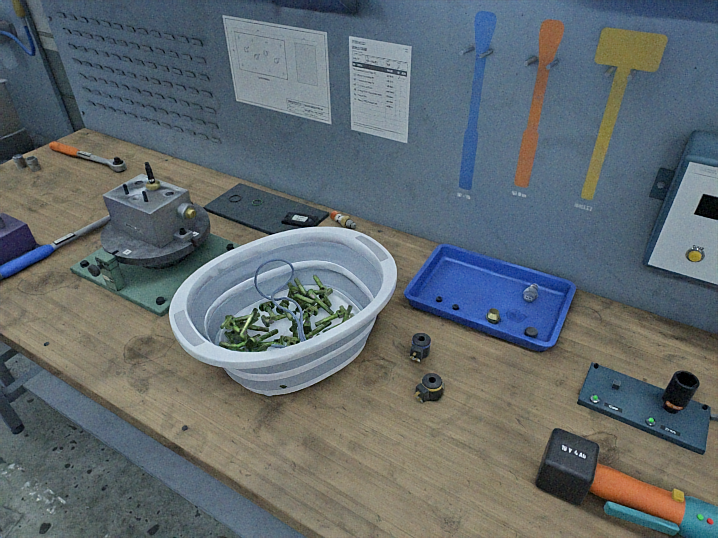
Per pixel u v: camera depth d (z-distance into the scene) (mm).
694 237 884
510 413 937
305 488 835
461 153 1152
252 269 1087
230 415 941
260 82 1338
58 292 1202
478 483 837
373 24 1095
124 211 1162
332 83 1227
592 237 1100
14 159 1629
